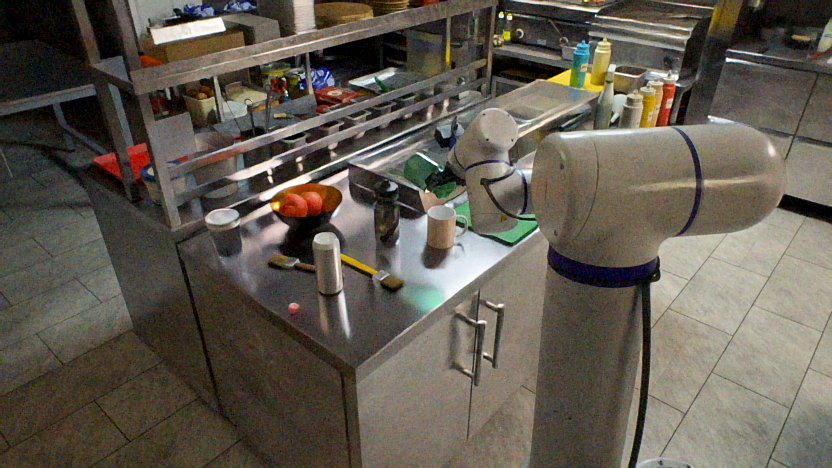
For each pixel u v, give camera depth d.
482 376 1.865
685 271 3.050
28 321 2.704
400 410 1.523
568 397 0.753
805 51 3.365
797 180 3.446
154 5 3.997
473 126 1.211
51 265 3.089
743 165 0.636
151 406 2.274
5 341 2.589
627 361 0.724
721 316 2.741
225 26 1.788
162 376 2.409
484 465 2.049
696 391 2.344
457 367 1.695
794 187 3.472
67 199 3.713
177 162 1.809
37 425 2.196
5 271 3.043
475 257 1.630
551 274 0.723
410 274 1.560
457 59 4.444
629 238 0.646
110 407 2.270
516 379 2.122
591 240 0.655
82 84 3.110
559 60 4.045
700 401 2.299
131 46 1.416
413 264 1.600
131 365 2.463
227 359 1.816
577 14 3.999
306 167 2.035
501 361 1.944
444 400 1.710
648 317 0.682
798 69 3.235
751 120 3.479
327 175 2.072
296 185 1.823
